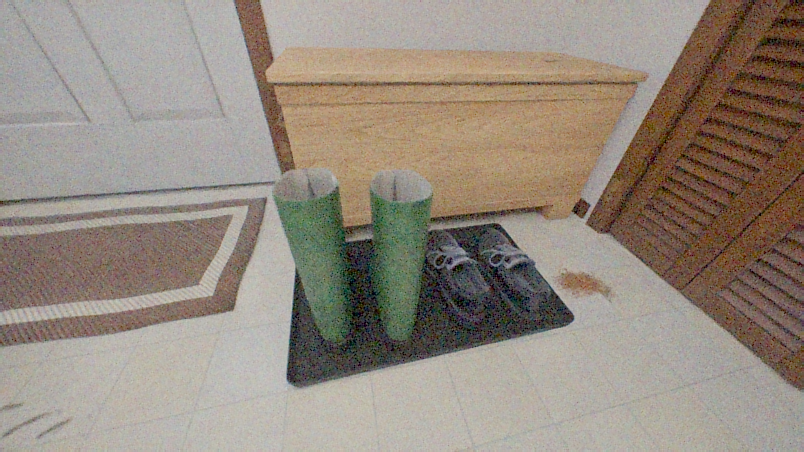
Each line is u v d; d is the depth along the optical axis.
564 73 0.640
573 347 0.604
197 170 0.985
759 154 0.571
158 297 0.647
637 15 0.741
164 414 0.476
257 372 0.536
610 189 0.855
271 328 0.609
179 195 0.991
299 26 0.802
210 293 0.661
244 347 0.573
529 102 0.679
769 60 0.546
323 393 0.512
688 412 0.514
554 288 0.731
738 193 0.599
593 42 0.873
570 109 0.717
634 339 0.625
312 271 0.414
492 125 0.695
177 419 0.472
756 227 0.576
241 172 1.024
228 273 0.710
